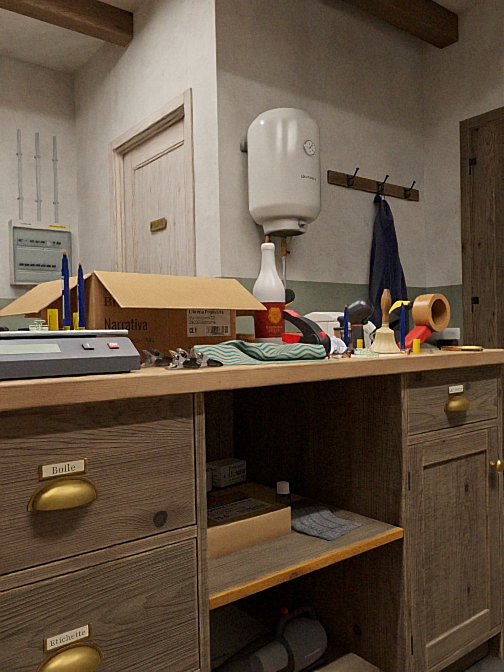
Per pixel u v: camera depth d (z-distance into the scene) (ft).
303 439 5.055
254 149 8.357
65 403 2.577
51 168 12.966
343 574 4.706
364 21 10.705
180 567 3.039
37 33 11.456
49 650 2.606
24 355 2.654
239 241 8.891
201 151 9.015
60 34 11.513
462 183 11.084
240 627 5.011
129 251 11.593
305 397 5.021
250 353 3.726
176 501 3.025
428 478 4.439
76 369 2.774
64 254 2.960
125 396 2.756
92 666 2.659
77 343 2.880
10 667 2.507
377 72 10.930
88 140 12.697
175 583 3.020
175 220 10.165
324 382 4.827
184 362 3.221
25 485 2.549
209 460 5.731
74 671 2.596
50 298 3.683
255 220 8.622
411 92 11.579
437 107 11.536
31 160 12.694
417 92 11.701
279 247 9.396
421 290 11.764
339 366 3.671
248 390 5.687
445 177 11.430
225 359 3.511
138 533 2.888
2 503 2.489
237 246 8.867
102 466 2.772
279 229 8.391
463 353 4.551
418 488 4.317
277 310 4.556
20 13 9.874
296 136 8.135
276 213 8.234
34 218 12.731
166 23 9.796
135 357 2.967
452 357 4.452
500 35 10.446
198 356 3.309
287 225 8.352
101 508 2.768
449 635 4.562
